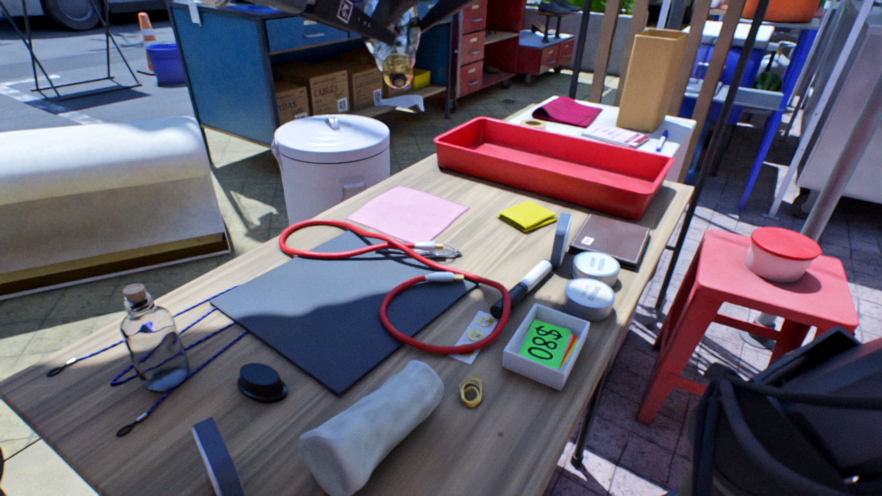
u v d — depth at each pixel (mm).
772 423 229
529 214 717
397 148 2926
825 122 2030
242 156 2748
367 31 384
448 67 3253
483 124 985
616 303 561
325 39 2274
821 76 2832
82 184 1530
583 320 499
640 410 1265
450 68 3266
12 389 433
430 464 381
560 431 411
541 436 406
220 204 2249
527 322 502
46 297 1647
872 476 230
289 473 372
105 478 365
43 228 1823
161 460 378
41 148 1502
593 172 879
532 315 514
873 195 2052
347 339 491
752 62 2370
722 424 257
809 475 217
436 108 3657
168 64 3917
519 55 4174
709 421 251
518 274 605
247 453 385
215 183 2438
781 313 1003
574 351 461
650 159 840
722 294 1041
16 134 1592
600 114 1250
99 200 1870
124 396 429
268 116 2220
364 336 495
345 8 354
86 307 1609
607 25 1394
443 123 3358
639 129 1139
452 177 851
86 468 371
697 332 1105
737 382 246
